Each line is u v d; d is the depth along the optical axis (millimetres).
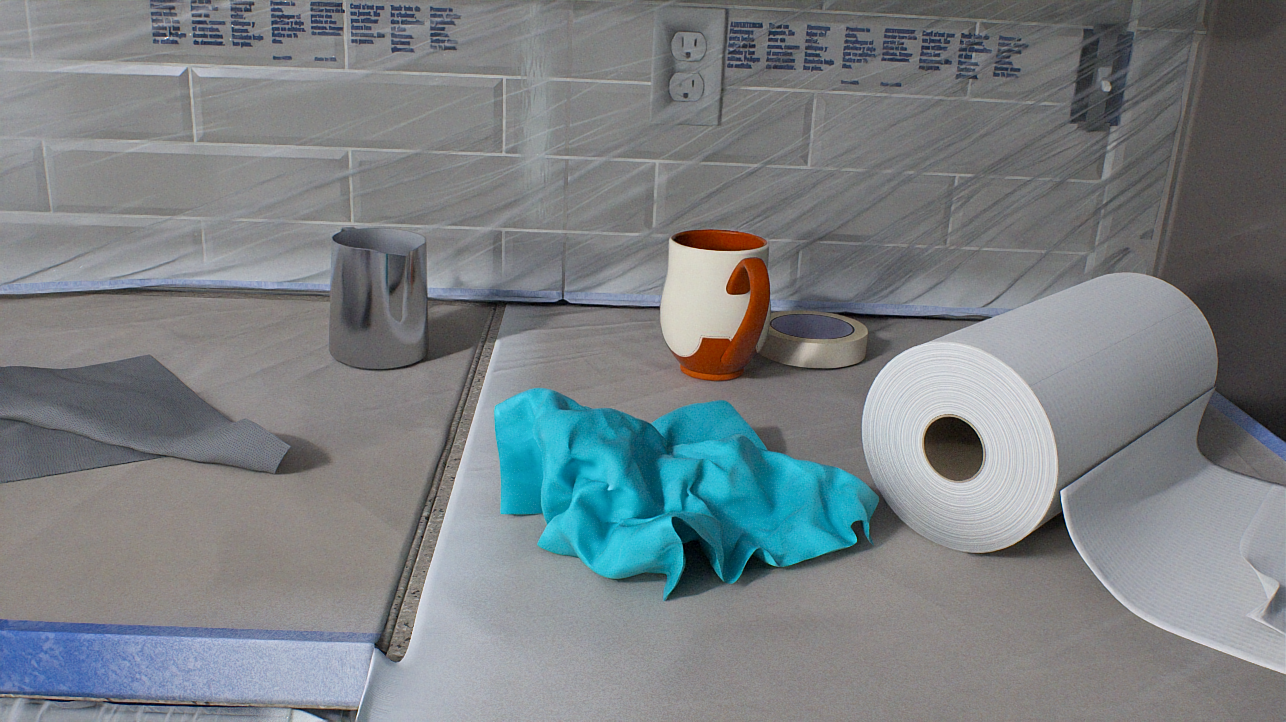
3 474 743
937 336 1131
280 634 586
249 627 592
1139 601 654
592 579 659
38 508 704
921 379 702
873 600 652
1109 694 574
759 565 683
